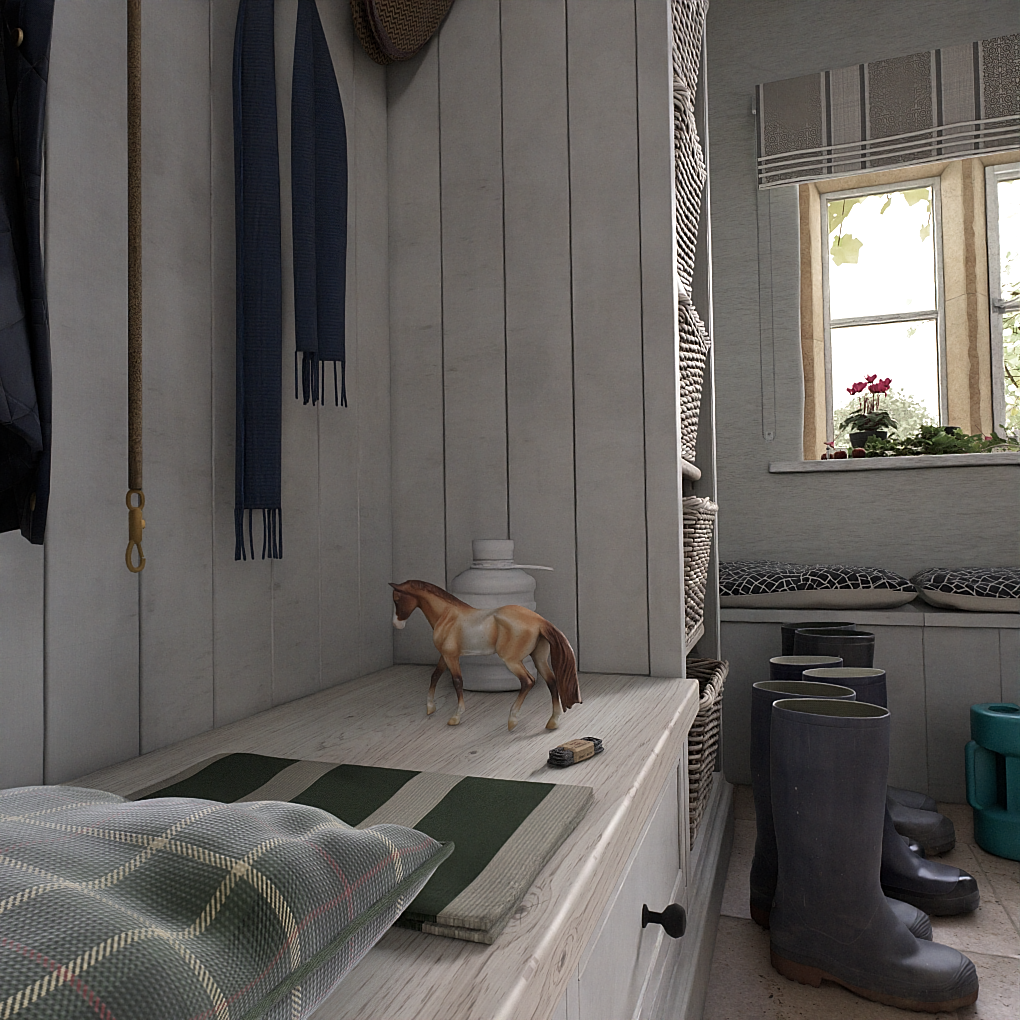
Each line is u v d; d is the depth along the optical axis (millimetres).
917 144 2041
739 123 2264
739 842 1603
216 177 856
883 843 1334
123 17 739
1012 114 1957
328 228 946
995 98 1969
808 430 2634
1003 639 1772
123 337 730
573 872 467
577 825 538
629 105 1106
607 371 1108
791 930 1114
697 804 1207
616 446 1102
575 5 1136
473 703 927
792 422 2198
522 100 1160
